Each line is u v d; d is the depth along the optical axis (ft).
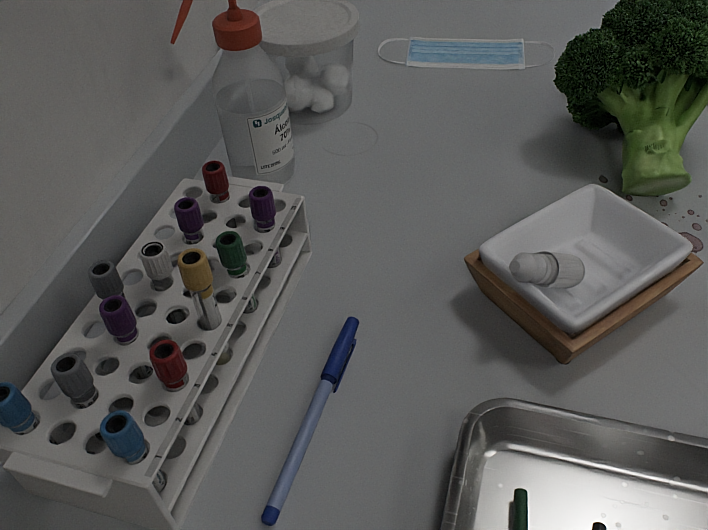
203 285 1.131
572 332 1.258
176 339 1.207
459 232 1.653
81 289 1.430
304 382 1.352
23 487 1.218
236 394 1.324
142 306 1.424
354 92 2.168
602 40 1.647
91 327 1.491
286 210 1.456
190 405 1.105
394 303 1.494
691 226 1.623
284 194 1.497
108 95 1.507
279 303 1.495
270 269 1.481
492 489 1.163
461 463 1.100
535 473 1.180
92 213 1.474
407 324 1.448
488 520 1.124
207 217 1.624
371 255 1.610
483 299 1.488
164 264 1.259
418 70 2.249
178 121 1.741
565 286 1.355
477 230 1.655
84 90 1.421
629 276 1.415
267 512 1.130
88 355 1.192
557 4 2.561
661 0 1.616
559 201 1.470
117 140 1.566
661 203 1.691
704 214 1.652
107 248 1.504
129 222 1.578
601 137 1.912
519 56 2.266
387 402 1.307
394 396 1.316
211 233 1.414
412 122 2.021
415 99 2.116
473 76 2.201
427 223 1.684
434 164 1.862
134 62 1.589
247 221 1.436
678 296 1.464
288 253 1.516
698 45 1.534
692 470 1.133
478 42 2.366
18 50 1.220
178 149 1.761
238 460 1.234
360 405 1.306
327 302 1.507
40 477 1.025
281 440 1.259
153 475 1.018
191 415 1.190
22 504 1.194
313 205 1.760
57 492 1.153
